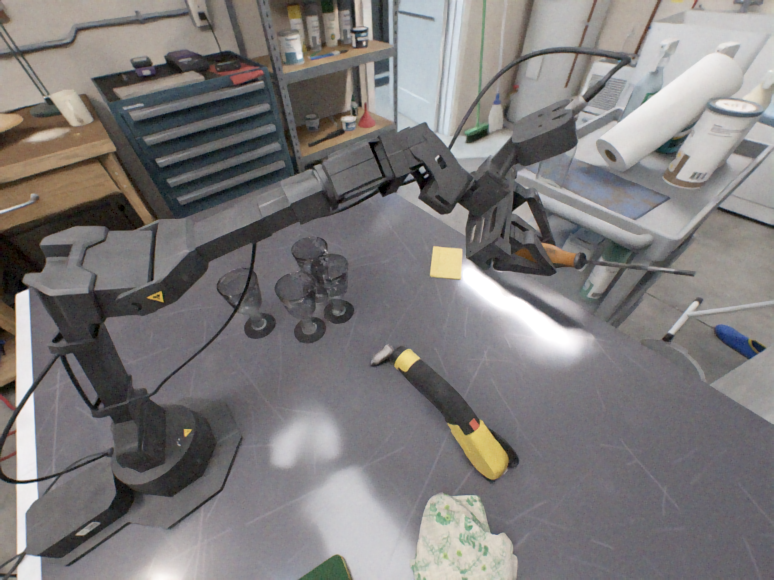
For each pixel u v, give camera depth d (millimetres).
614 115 1173
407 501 512
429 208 2292
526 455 548
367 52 1709
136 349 732
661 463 531
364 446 570
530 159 288
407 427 589
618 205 830
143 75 1404
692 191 860
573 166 971
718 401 593
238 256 933
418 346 702
